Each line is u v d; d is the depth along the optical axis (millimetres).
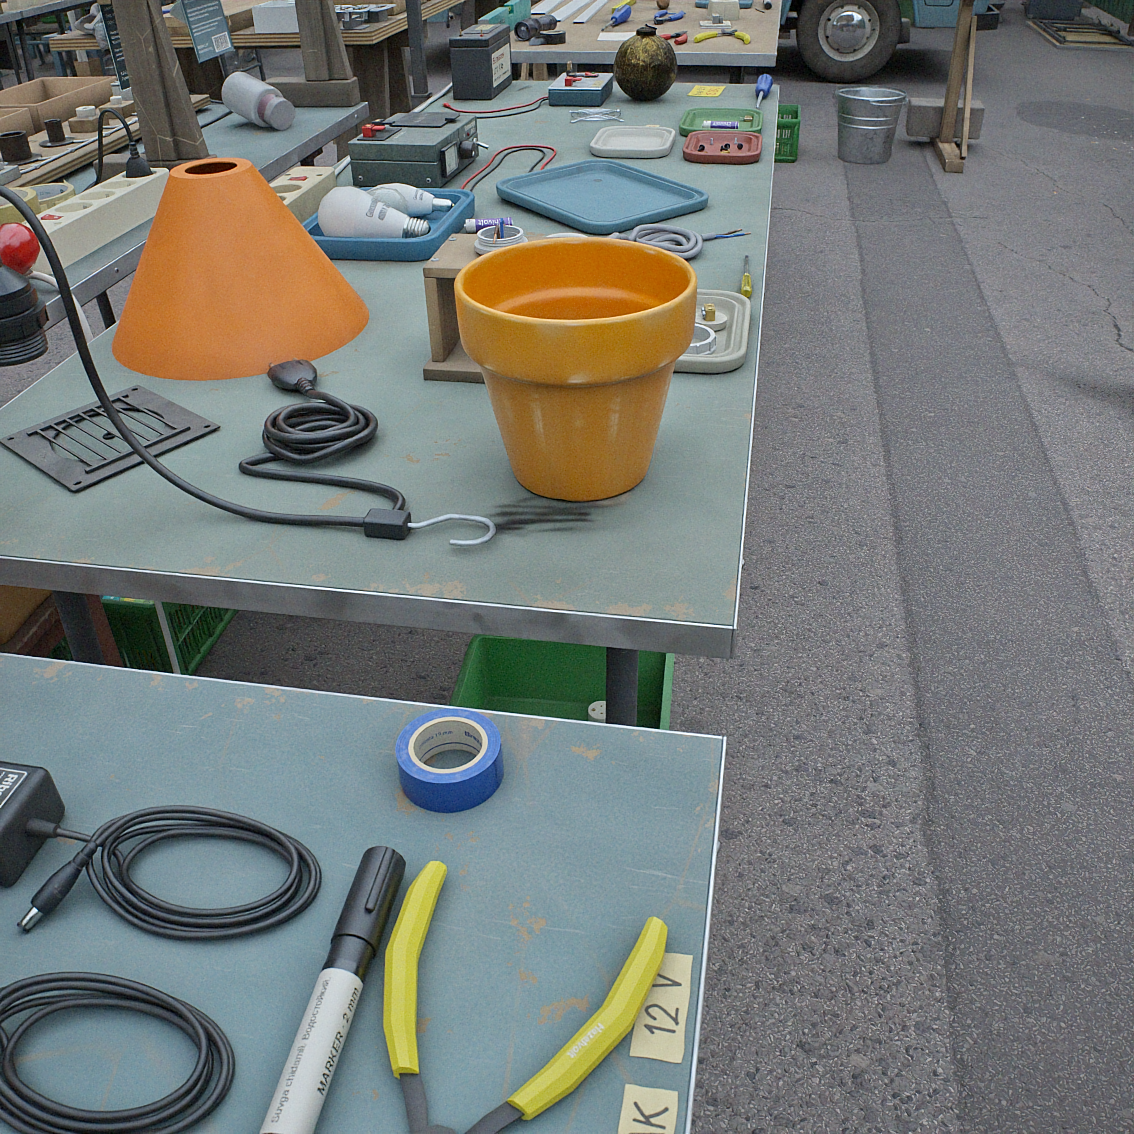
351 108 1643
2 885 424
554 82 1632
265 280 816
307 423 732
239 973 394
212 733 502
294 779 476
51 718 512
